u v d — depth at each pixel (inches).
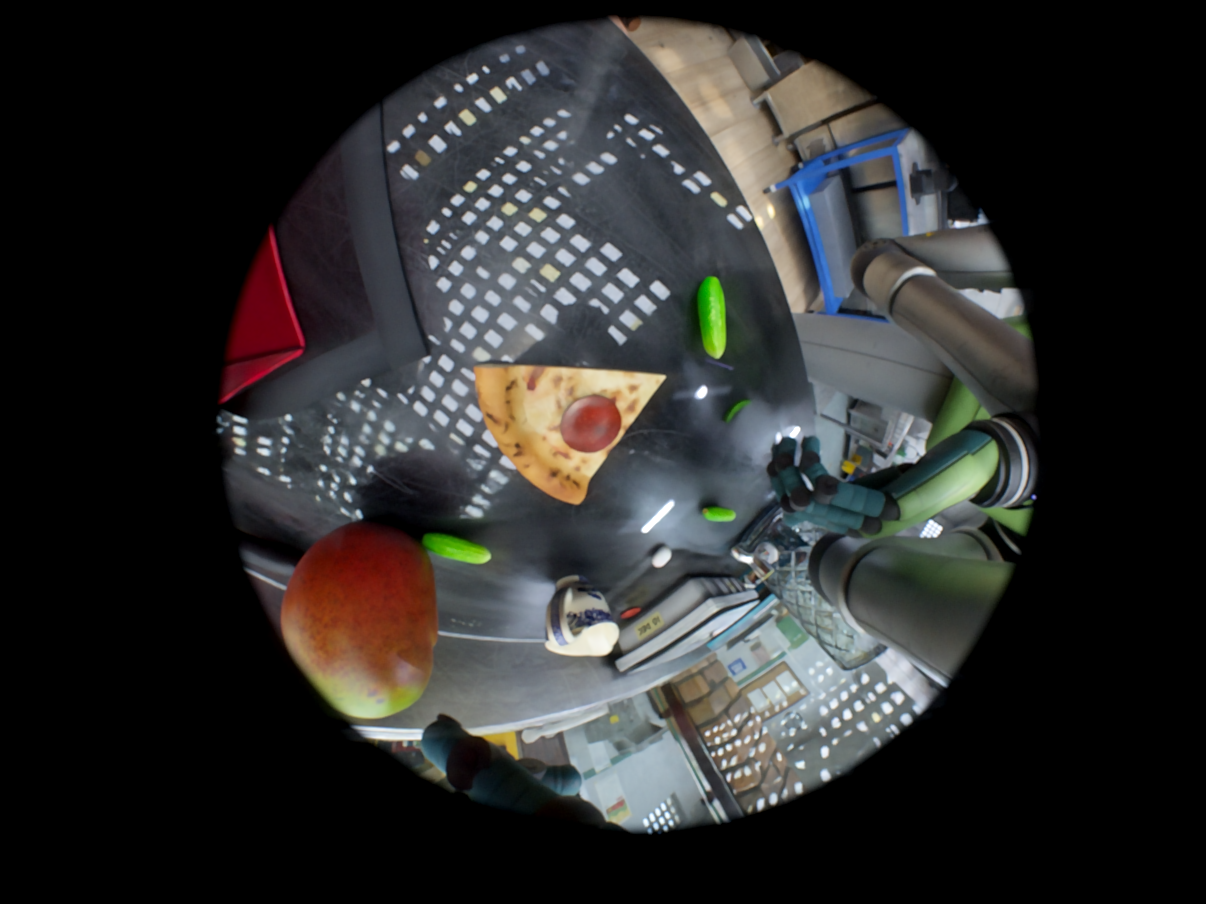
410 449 4.59
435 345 4.00
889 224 27.42
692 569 14.61
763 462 11.59
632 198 4.14
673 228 4.81
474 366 4.23
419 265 3.17
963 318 3.29
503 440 4.90
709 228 5.11
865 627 3.20
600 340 5.50
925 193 13.78
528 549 7.61
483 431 5.27
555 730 9.35
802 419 11.64
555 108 2.52
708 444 8.86
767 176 33.10
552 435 5.79
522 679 8.72
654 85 2.67
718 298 5.40
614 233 4.43
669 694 23.06
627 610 13.94
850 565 4.62
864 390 11.61
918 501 2.61
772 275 6.58
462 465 5.37
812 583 7.23
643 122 3.20
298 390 2.63
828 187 26.59
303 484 3.29
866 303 50.34
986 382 2.75
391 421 4.13
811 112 18.35
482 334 4.36
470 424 5.05
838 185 27.03
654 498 8.99
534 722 7.52
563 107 2.56
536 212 3.64
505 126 2.43
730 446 9.55
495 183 3.02
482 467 5.64
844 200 29.29
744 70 17.40
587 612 7.02
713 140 26.53
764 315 7.20
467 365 4.49
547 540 7.77
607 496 7.91
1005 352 2.08
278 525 2.99
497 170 2.89
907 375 8.41
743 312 6.79
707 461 9.32
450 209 2.93
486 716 5.78
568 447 6.15
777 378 8.98
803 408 11.16
